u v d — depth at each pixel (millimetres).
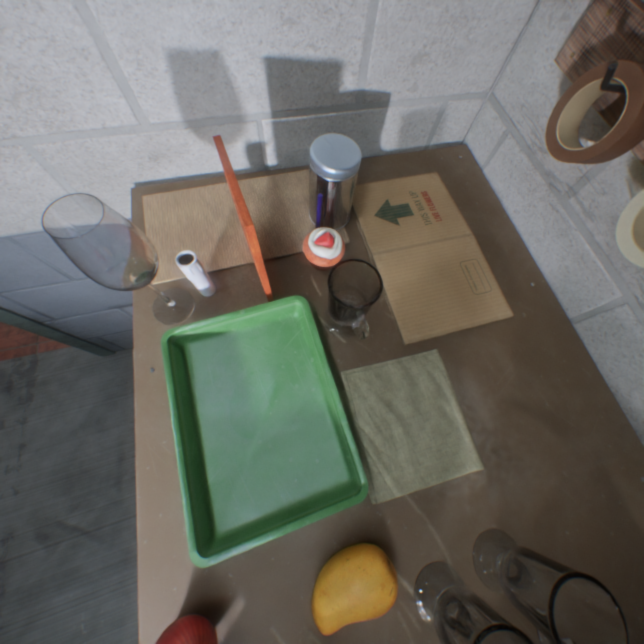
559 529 410
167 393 439
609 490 434
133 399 1264
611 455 453
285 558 375
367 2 423
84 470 1154
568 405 478
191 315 488
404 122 621
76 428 1207
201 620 319
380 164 652
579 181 477
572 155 397
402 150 689
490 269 547
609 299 470
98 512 1107
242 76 467
